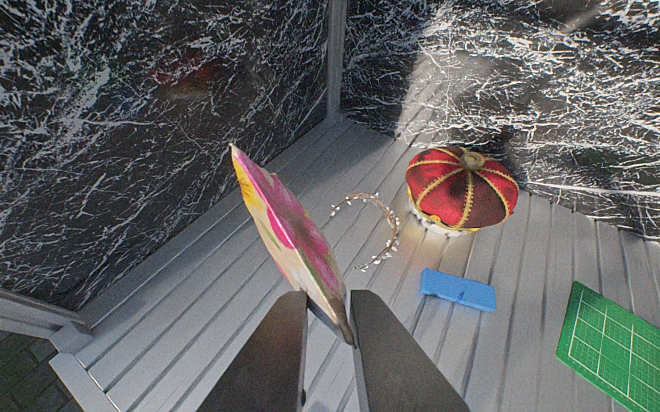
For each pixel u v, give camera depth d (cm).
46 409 92.3
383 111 87.3
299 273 12.6
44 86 31.9
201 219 64.6
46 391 95.6
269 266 57.4
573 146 63.6
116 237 49.1
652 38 46.1
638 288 59.1
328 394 43.1
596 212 70.8
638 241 68.0
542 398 44.4
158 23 39.0
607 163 62.1
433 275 55.2
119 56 36.8
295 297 12.6
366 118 93.2
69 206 40.1
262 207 12.6
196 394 42.1
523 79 60.3
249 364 9.3
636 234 68.9
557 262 62.4
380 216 68.5
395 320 11.3
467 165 56.7
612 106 54.9
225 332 48.3
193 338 47.6
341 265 58.6
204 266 56.5
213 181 64.0
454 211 54.1
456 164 59.8
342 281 14.8
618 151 59.4
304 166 79.6
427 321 51.7
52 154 35.5
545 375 46.7
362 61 79.6
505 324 52.2
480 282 57.8
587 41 50.7
